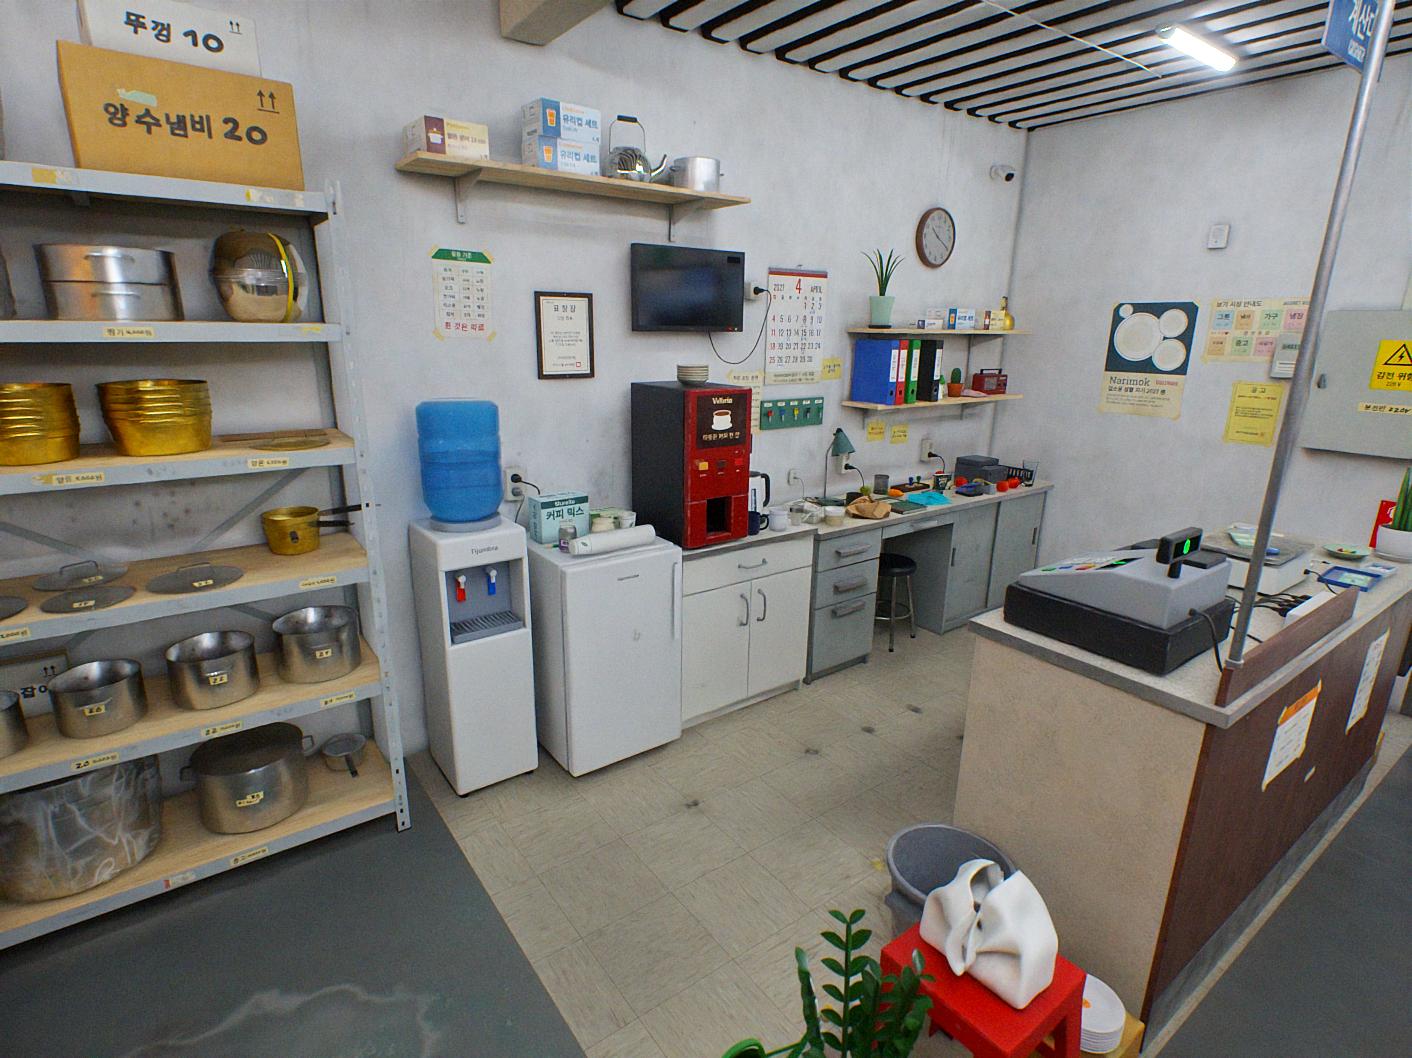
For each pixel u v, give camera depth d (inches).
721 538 115.80
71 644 86.50
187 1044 68.84
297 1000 73.43
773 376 140.55
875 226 147.73
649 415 115.51
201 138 70.71
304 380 94.60
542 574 105.09
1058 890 73.23
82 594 75.51
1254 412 142.58
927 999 48.25
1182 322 150.11
